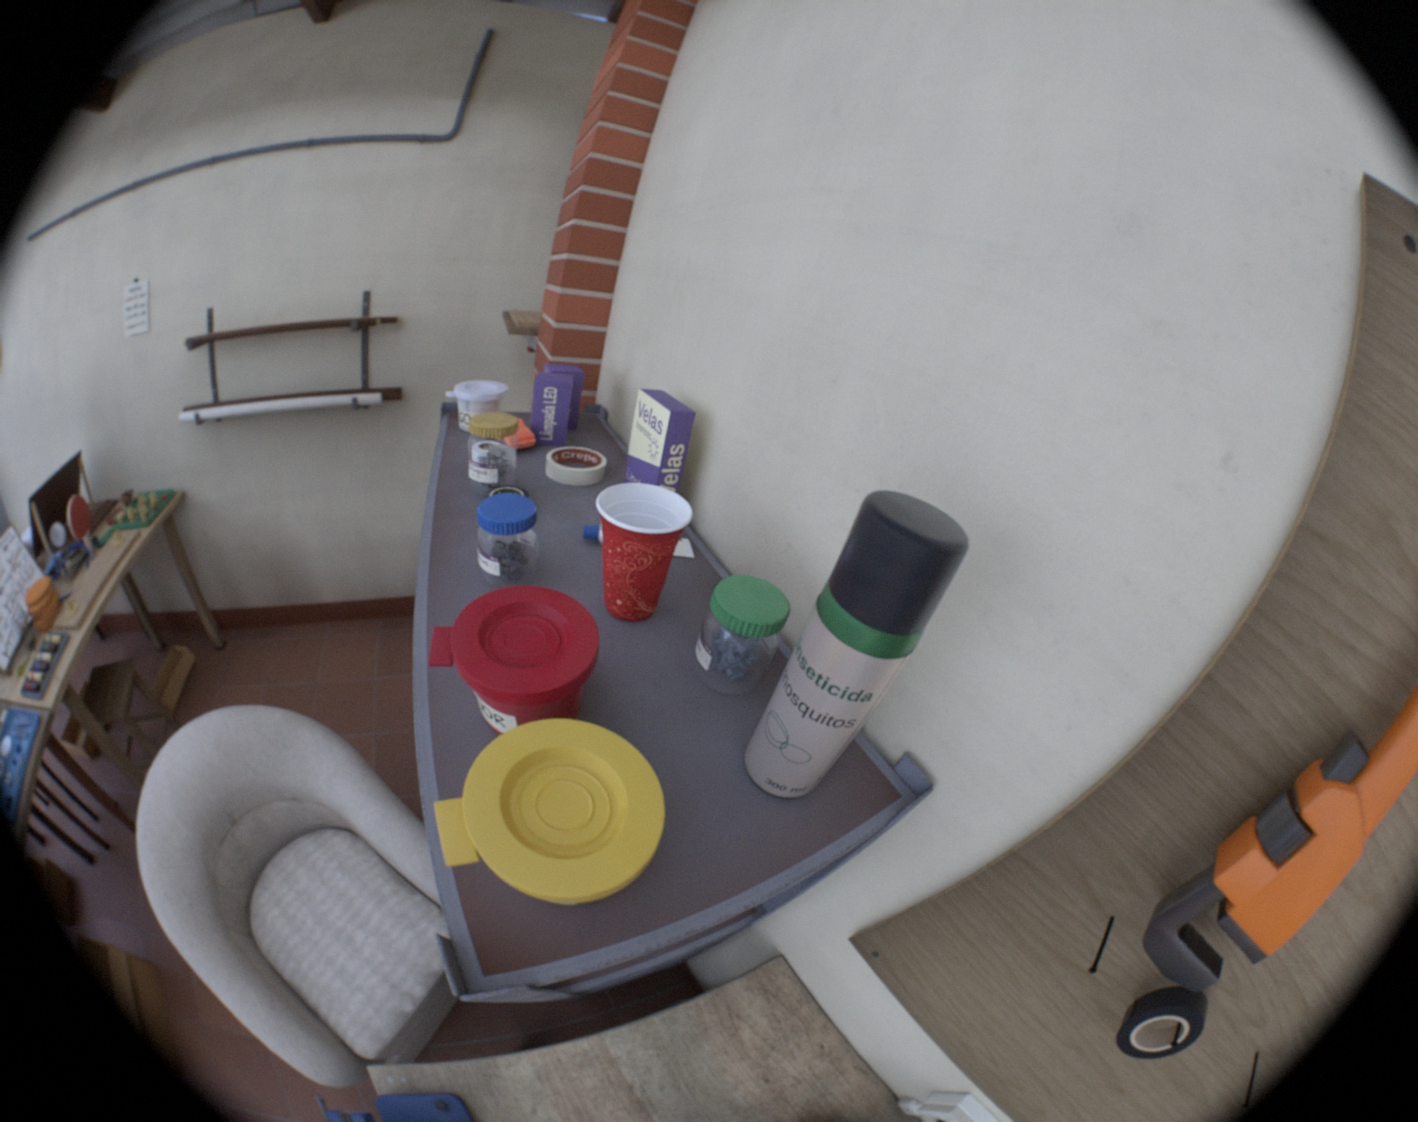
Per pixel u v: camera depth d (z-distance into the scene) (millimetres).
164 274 474
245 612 1272
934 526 185
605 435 791
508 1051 508
